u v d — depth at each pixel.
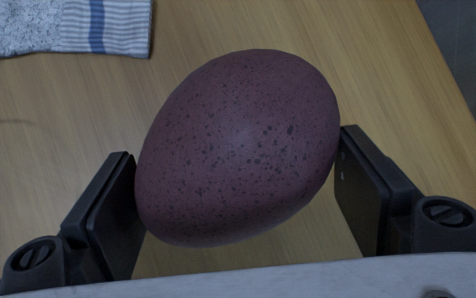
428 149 0.143
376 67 0.148
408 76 0.148
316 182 0.092
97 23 0.139
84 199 0.086
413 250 0.060
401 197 0.074
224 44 0.147
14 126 0.139
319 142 0.087
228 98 0.084
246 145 0.081
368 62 0.148
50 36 0.138
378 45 0.149
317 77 0.094
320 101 0.089
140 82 0.143
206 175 0.083
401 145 0.143
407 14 0.152
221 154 0.081
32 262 0.073
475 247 0.059
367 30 0.150
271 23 0.149
